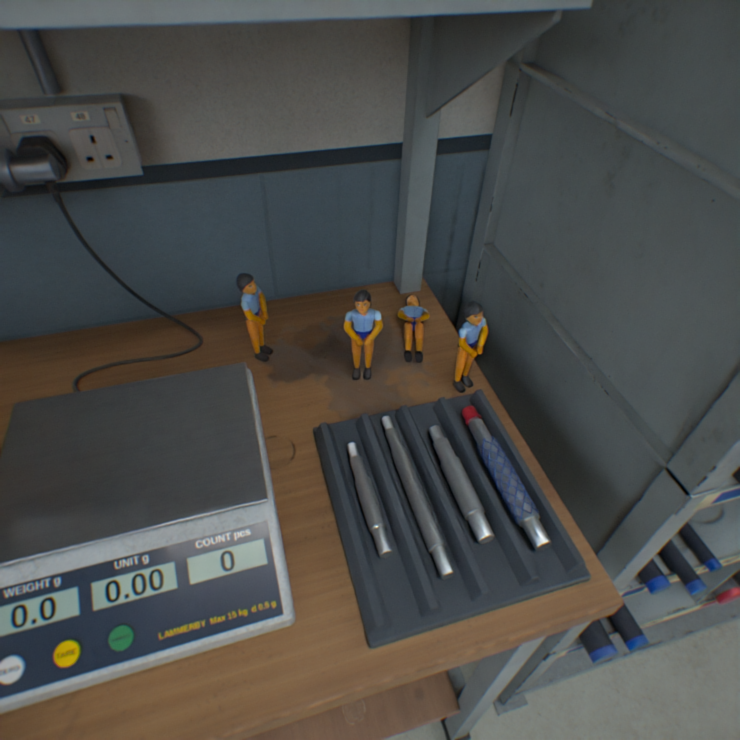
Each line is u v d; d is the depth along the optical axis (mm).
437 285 988
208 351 795
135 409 598
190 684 477
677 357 547
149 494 519
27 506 507
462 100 750
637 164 551
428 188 779
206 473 538
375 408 719
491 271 914
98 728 452
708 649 1338
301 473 642
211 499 517
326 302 890
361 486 596
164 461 548
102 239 741
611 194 596
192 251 793
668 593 1022
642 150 541
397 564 550
